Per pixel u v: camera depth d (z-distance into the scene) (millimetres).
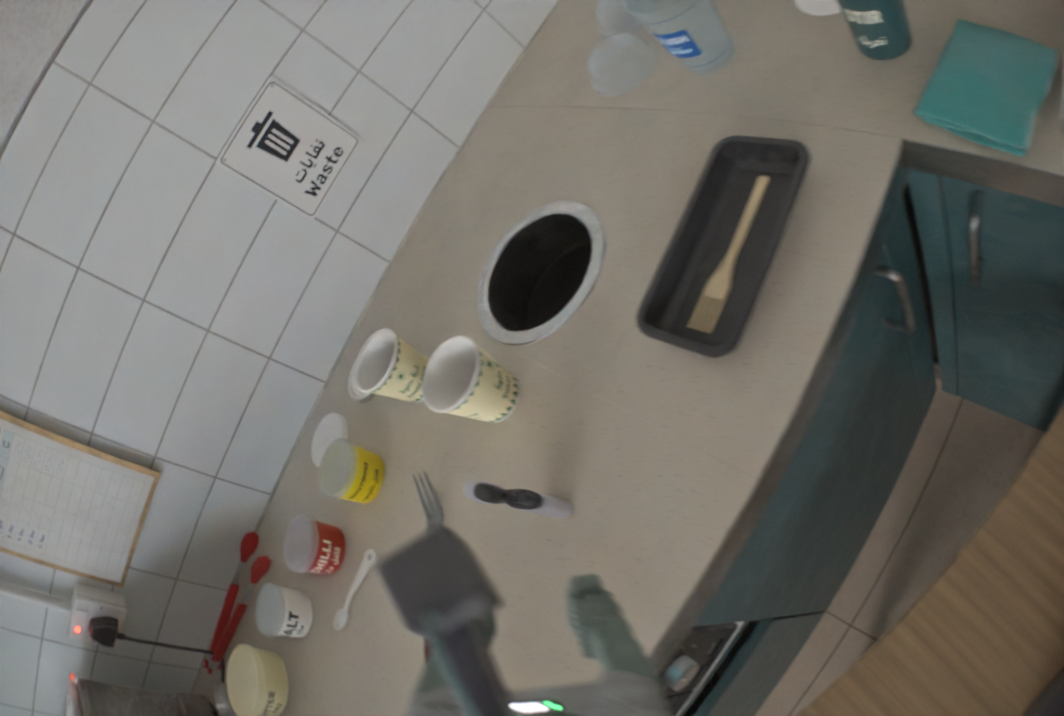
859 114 437
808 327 407
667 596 395
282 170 686
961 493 944
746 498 389
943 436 1014
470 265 705
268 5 596
